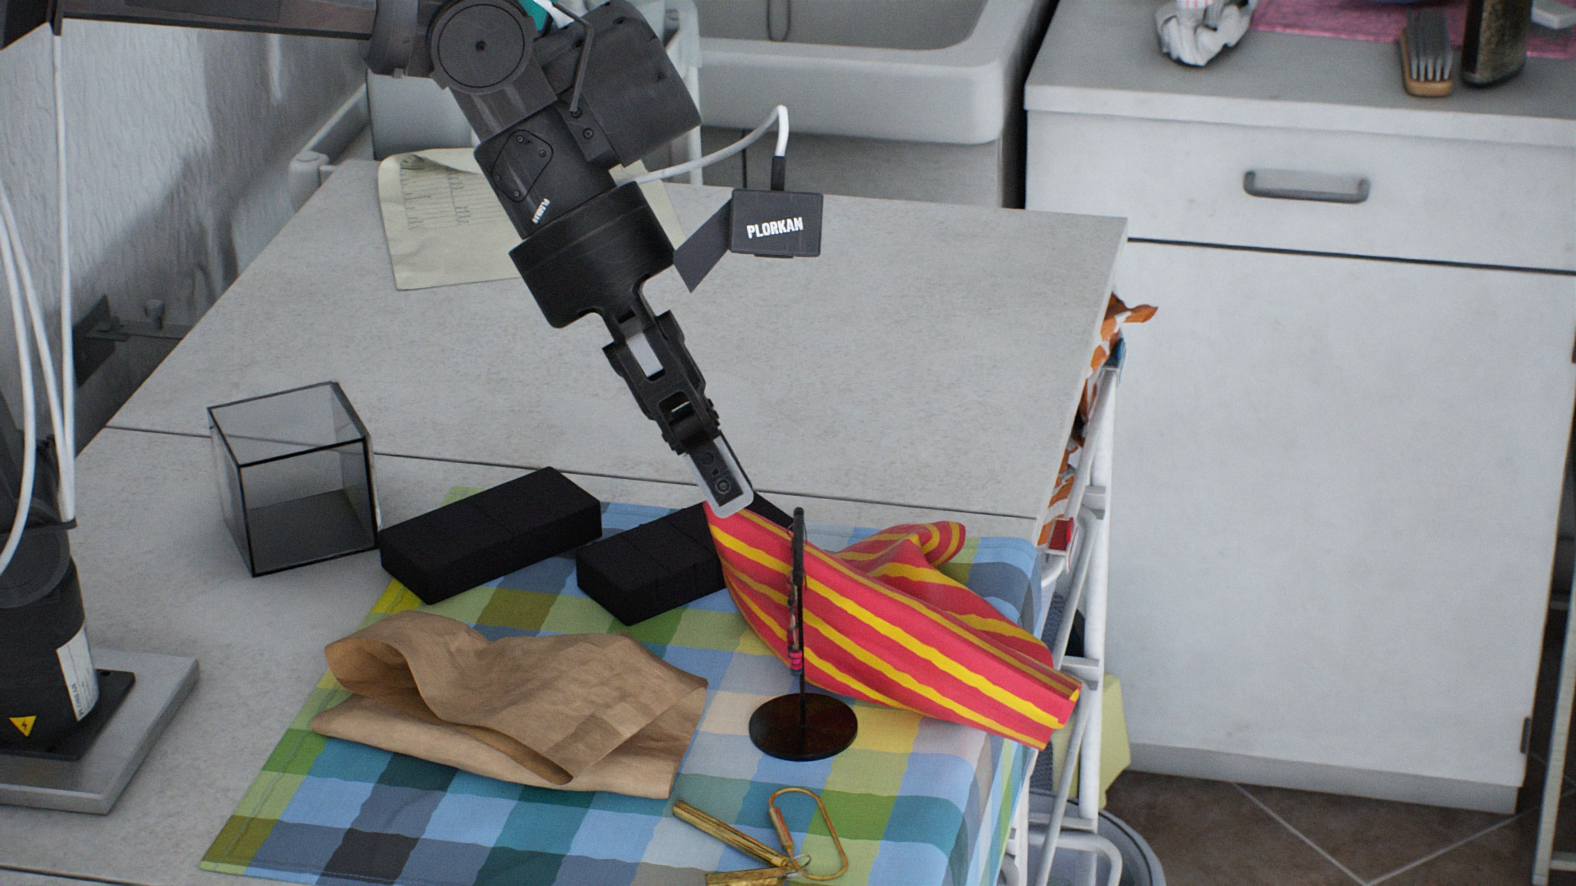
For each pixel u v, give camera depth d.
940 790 1.419
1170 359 2.825
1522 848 3.028
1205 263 2.763
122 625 1.579
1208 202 2.730
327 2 1.321
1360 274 2.731
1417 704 2.963
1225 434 2.854
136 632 1.572
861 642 1.454
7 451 1.369
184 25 1.310
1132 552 2.950
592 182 1.394
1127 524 2.934
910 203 2.044
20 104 1.883
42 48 1.905
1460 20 2.806
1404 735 2.987
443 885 1.367
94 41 1.979
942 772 1.432
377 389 1.815
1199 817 3.089
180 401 1.808
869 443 1.738
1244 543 2.913
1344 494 2.857
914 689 1.450
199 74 2.154
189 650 1.555
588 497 1.640
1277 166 2.694
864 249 1.979
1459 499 2.830
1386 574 2.893
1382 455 2.825
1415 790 3.093
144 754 1.463
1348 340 2.769
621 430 1.760
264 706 1.506
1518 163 2.637
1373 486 2.845
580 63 1.371
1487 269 2.699
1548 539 2.829
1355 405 2.804
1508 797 3.070
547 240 1.383
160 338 2.130
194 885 1.374
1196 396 2.840
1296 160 2.687
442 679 1.490
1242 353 2.803
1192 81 2.696
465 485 1.705
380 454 1.745
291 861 1.387
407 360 1.849
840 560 1.463
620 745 1.443
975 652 1.427
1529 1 2.647
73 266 1.980
